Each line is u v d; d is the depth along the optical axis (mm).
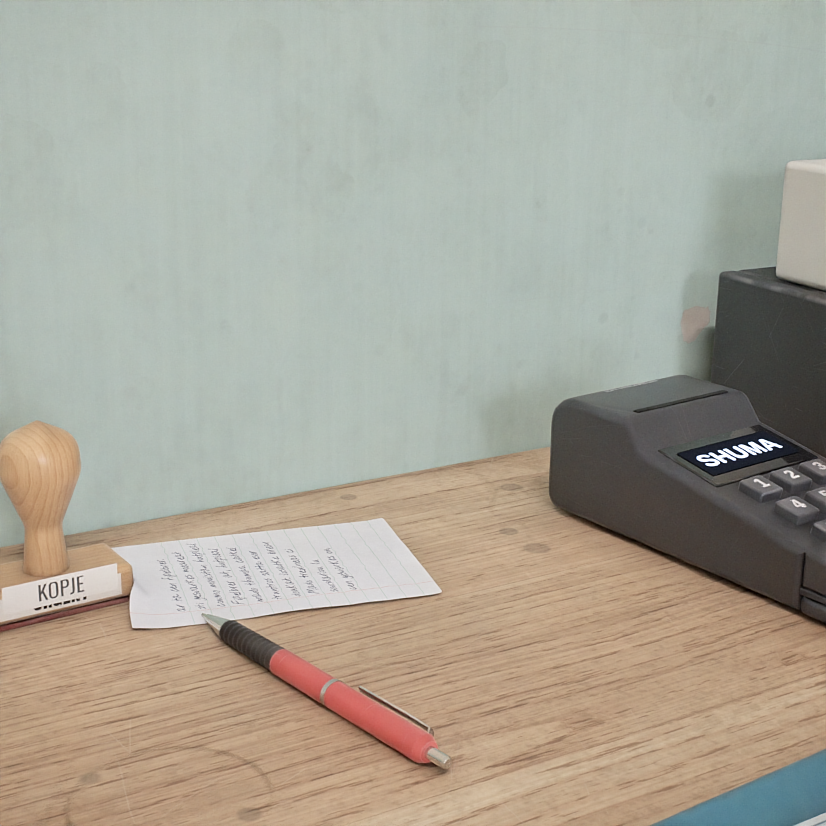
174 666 510
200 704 483
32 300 600
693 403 643
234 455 670
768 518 570
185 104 613
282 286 660
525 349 744
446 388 724
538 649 527
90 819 416
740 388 750
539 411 760
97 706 481
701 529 591
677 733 469
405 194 682
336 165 659
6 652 519
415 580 585
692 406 641
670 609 564
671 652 527
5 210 584
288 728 468
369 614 555
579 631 543
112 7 586
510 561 609
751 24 768
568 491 655
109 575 551
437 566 602
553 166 723
